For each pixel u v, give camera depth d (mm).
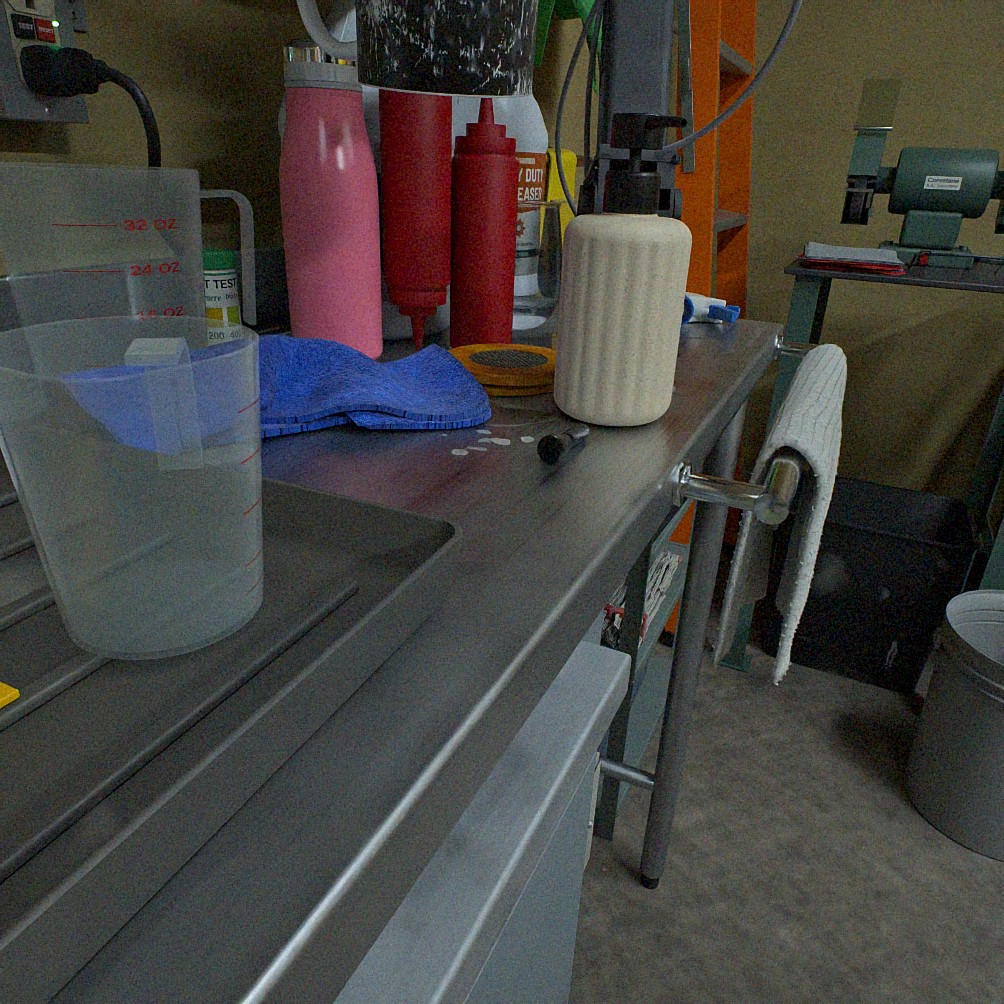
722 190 1824
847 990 1046
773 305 2087
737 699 1615
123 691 225
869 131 1469
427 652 254
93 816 183
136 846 150
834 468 598
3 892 163
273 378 457
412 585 241
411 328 679
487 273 613
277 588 282
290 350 474
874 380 2045
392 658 250
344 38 603
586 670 368
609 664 373
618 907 1150
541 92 1284
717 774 1412
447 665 248
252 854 178
